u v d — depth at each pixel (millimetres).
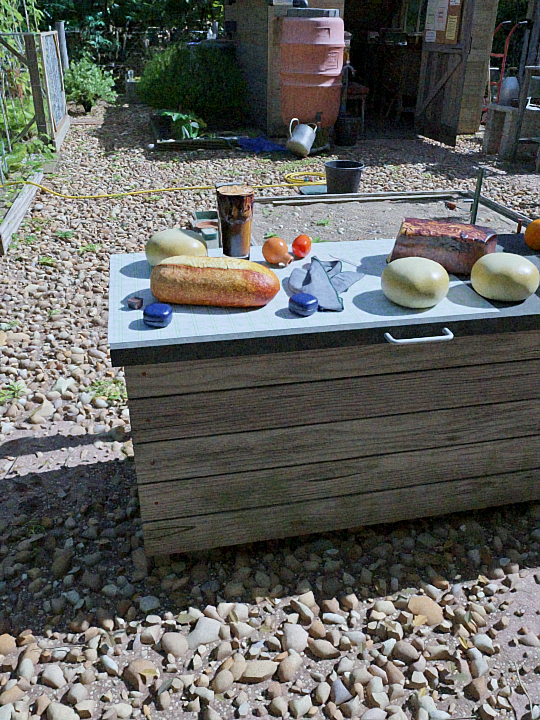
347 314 1222
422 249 1407
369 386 1282
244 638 1282
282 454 1319
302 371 1231
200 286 1211
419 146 6230
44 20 9237
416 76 7520
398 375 1284
